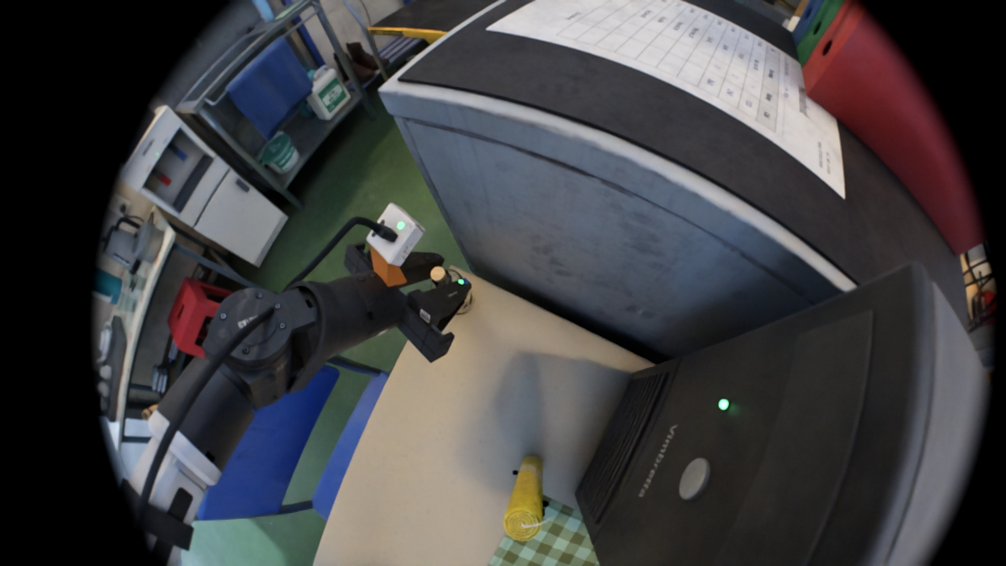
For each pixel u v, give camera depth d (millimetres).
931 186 130
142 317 534
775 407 104
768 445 97
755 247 155
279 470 446
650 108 155
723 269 191
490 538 352
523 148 179
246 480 368
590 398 393
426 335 257
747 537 79
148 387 811
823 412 75
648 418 248
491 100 159
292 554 931
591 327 472
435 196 305
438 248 1242
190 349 802
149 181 480
